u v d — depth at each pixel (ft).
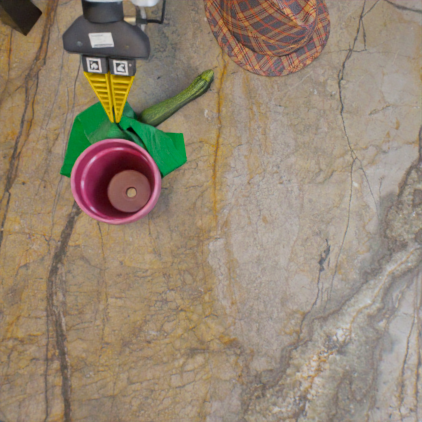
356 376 2.335
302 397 2.322
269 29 2.350
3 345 2.376
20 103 2.573
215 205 2.474
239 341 2.365
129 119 2.052
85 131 2.422
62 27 2.639
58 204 2.484
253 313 2.386
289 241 2.441
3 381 2.350
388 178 2.487
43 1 2.663
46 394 2.338
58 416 2.322
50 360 2.362
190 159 2.515
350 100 2.556
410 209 2.460
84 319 2.391
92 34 1.668
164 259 2.433
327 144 2.519
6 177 2.510
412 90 2.560
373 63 2.587
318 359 2.349
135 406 2.324
